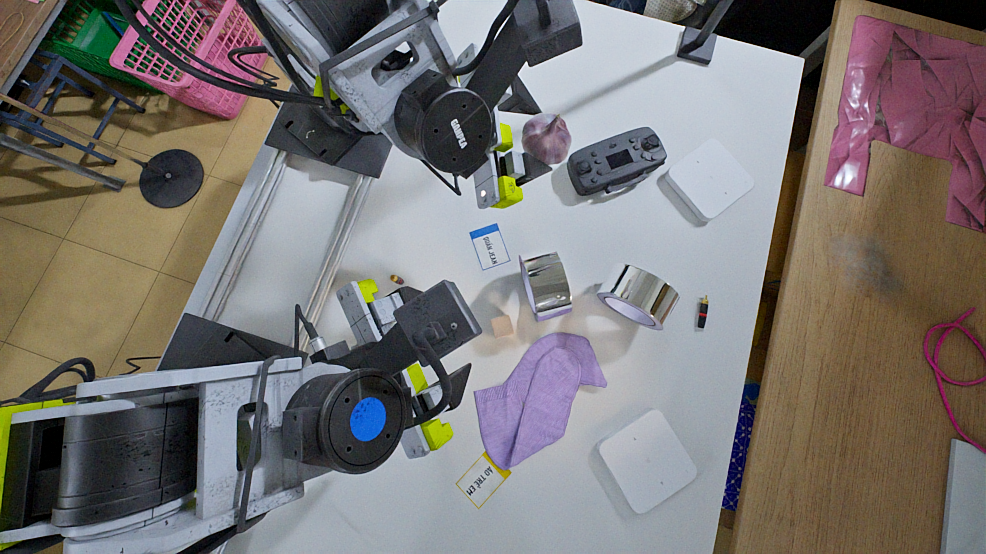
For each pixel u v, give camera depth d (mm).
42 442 215
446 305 244
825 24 936
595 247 635
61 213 1446
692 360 601
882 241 650
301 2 228
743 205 650
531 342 606
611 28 716
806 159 690
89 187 1466
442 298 245
